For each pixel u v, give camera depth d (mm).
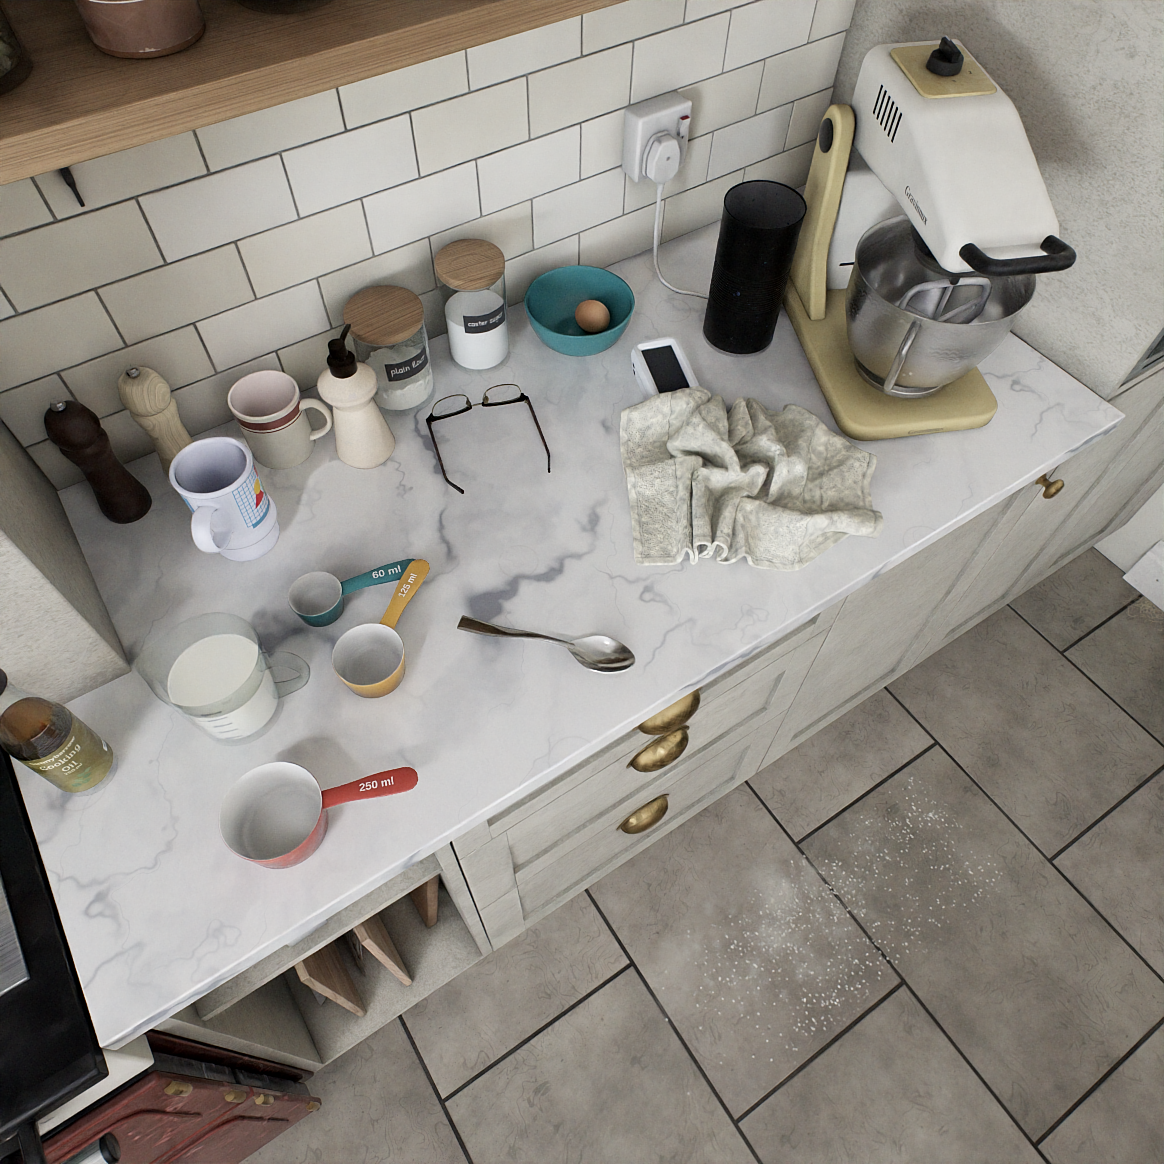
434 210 1044
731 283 1091
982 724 1871
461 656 918
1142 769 1818
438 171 1013
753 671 1133
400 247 1057
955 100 921
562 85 1020
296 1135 1444
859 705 1892
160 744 860
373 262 1048
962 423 1085
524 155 1060
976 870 1698
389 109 924
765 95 1213
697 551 963
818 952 1611
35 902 774
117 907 774
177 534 1003
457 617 945
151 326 948
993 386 1154
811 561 992
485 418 1112
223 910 773
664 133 1108
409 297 1039
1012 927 1640
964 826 1746
